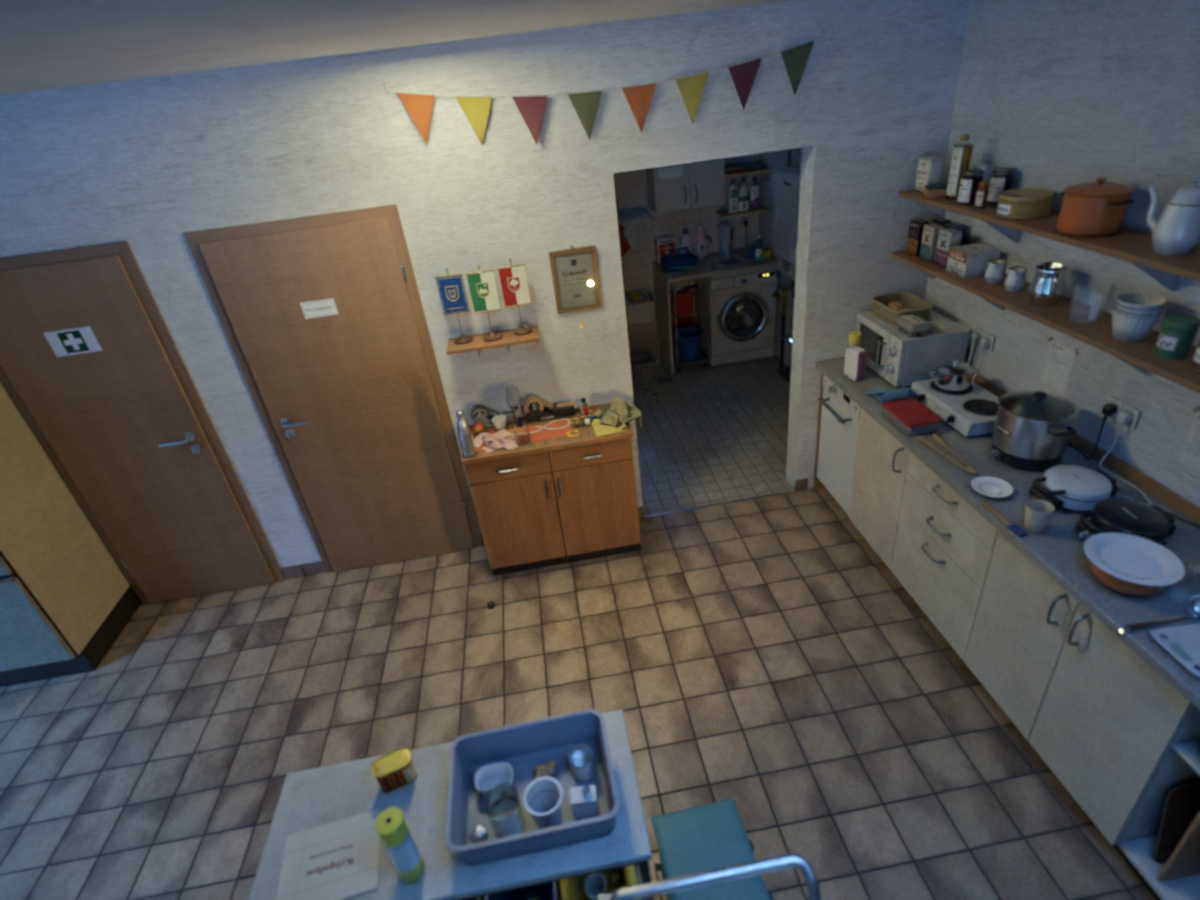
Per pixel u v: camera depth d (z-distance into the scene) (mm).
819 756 2582
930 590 2945
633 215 5726
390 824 1432
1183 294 2162
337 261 3042
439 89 2785
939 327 3238
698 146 3042
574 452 3337
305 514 3711
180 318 3103
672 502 4175
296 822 1683
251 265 2999
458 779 1663
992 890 2120
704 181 5357
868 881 2181
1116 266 2391
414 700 3035
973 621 2658
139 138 2723
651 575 3601
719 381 5650
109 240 2897
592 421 3455
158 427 3319
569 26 2695
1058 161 2570
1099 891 2085
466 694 3033
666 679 2984
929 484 2814
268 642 3471
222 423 3391
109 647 3552
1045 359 2800
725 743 2675
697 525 3943
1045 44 2542
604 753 1668
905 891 2144
